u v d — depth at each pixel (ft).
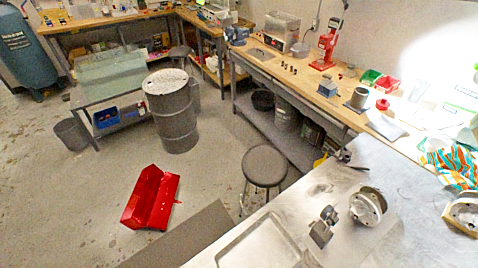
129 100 10.404
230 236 2.492
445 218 2.561
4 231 5.786
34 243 5.521
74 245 5.440
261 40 7.429
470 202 2.293
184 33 12.107
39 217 6.040
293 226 2.556
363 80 5.035
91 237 5.571
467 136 3.546
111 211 6.095
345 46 5.832
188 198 6.339
